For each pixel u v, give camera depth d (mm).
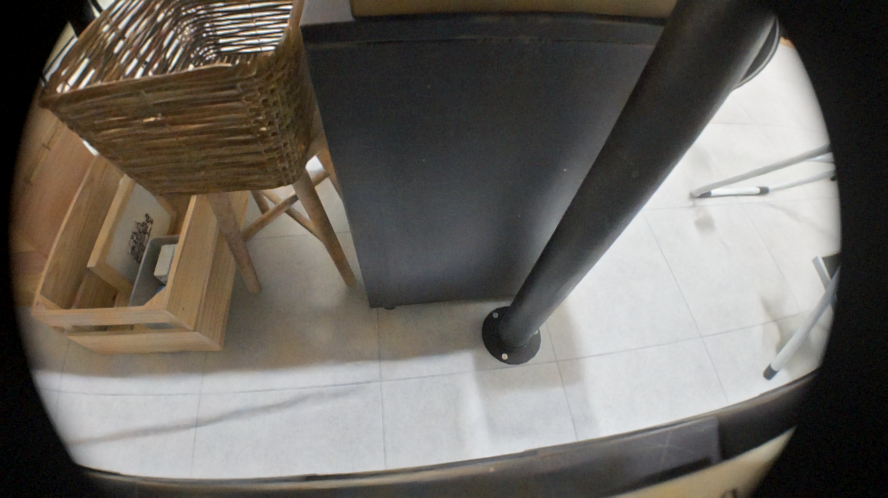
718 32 177
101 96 250
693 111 218
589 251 369
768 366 633
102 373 615
